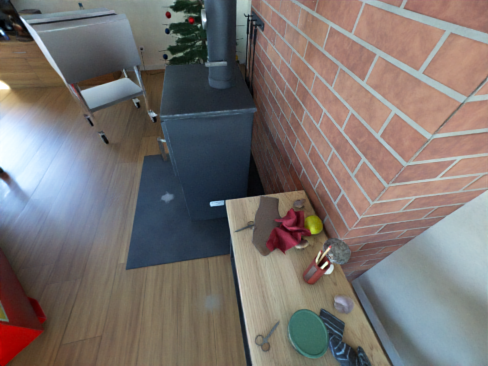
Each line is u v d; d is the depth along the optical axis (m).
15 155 2.027
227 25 0.864
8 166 1.933
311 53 0.806
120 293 1.253
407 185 0.548
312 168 0.900
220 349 1.087
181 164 1.125
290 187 1.173
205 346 1.094
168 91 1.033
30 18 1.634
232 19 0.863
